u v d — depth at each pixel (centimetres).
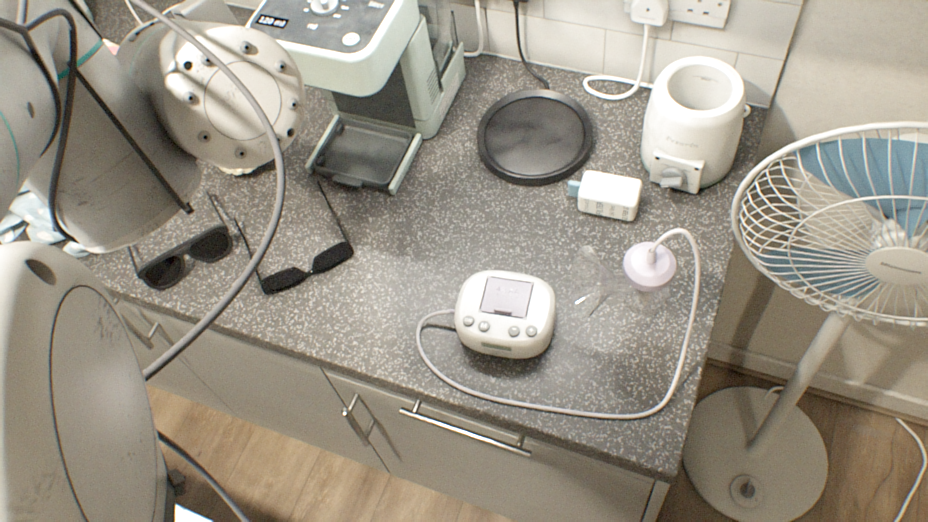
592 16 119.4
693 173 110.0
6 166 33.7
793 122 123.6
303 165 126.1
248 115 53.5
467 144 124.6
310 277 114.6
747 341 185.4
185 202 55.0
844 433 183.6
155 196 53.1
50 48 46.3
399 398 122.9
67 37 48.5
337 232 118.3
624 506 126.5
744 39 112.6
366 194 121.6
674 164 110.2
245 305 113.3
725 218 112.0
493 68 132.8
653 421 97.6
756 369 192.0
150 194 52.9
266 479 193.2
